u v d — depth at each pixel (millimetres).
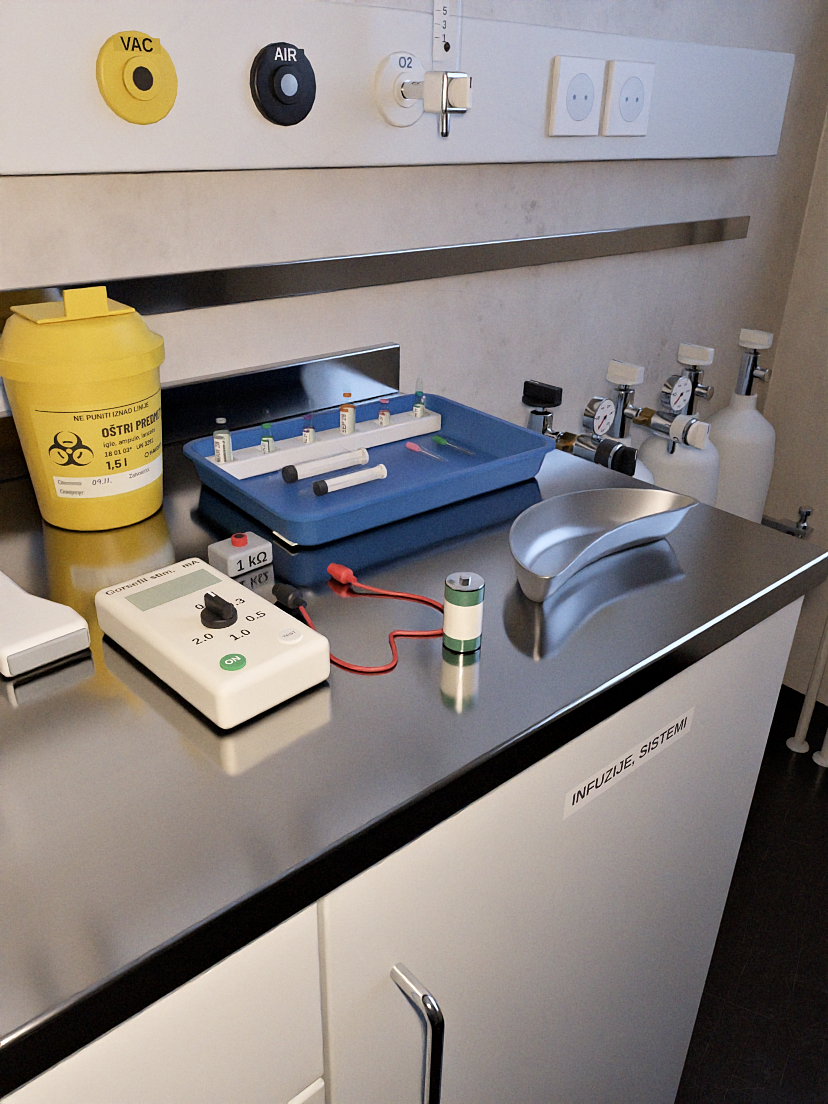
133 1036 388
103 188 785
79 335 641
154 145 742
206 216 857
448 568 671
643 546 713
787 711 1927
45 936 368
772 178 1492
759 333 1437
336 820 432
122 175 792
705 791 750
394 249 1021
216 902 386
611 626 601
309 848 415
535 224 1158
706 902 862
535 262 1135
